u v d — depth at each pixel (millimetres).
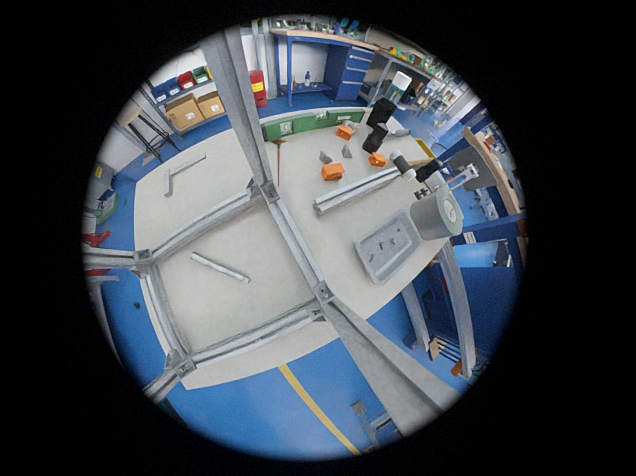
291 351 202
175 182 248
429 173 279
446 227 199
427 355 862
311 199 269
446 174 1463
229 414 585
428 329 815
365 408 696
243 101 78
